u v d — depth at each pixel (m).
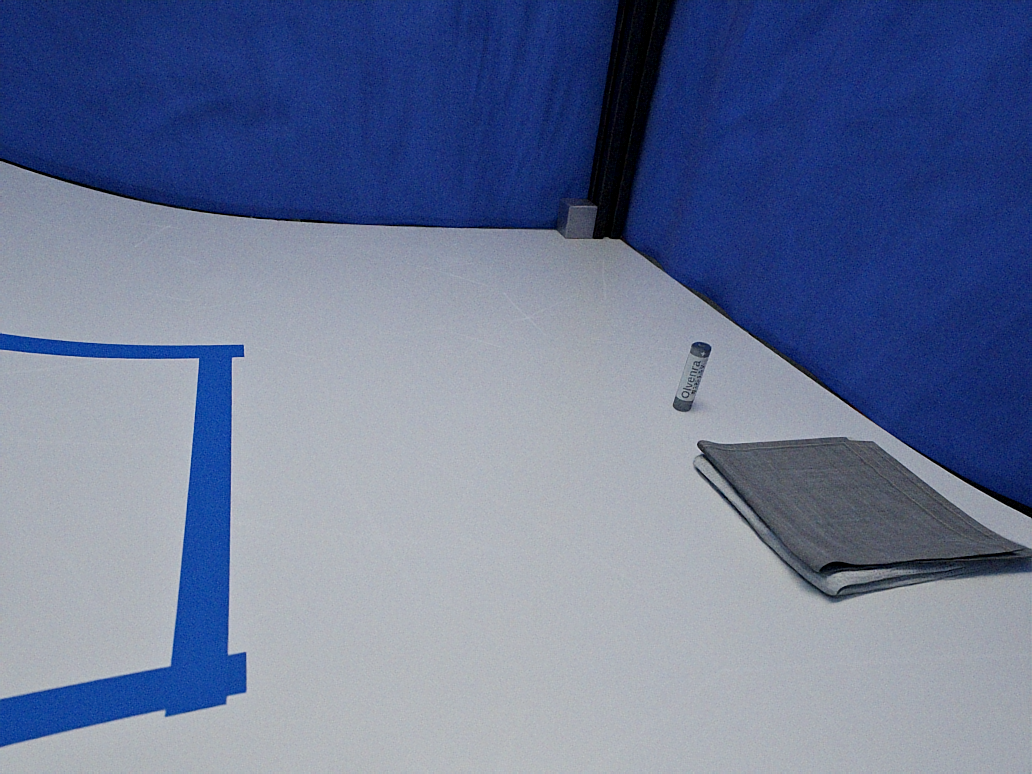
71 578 0.277
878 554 0.323
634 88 0.688
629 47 0.659
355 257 0.630
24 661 0.244
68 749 0.220
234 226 0.650
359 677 0.252
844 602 0.317
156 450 0.353
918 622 0.312
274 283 0.555
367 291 0.567
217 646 0.256
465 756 0.231
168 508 0.317
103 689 0.237
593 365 0.501
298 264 0.597
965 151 0.420
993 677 0.290
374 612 0.279
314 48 0.618
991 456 0.407
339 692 0.246
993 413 0.403
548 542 0.329
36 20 0.594
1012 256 0.392
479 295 0.590
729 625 0.296
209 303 0.507
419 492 0.350
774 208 0.544
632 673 0.268
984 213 0.407
